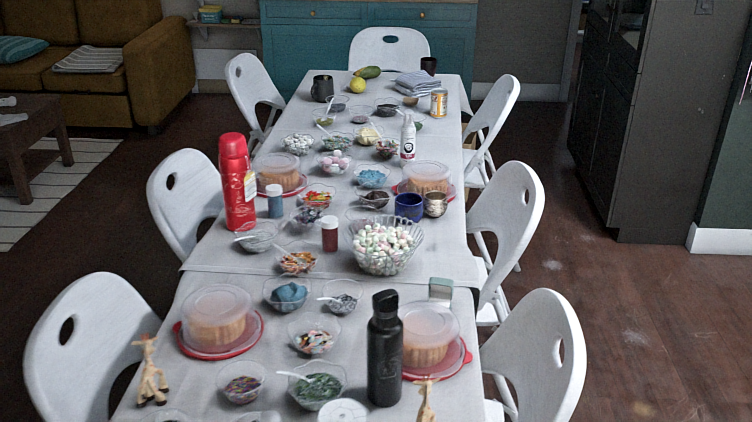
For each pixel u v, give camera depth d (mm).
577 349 1356
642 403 2362
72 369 1469
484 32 4925
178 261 3149
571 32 4876
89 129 4597
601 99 3428
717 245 3208
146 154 4232
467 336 1547
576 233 3398
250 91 3276
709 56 2834
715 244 3206
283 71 4732
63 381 1422
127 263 3132
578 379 1296
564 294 2935
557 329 1490
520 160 4183
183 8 4963
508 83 2992
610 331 2712
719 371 2508
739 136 2940
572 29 4865
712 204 3113
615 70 3137
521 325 1647
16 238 3310
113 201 3673
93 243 3286
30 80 4319
